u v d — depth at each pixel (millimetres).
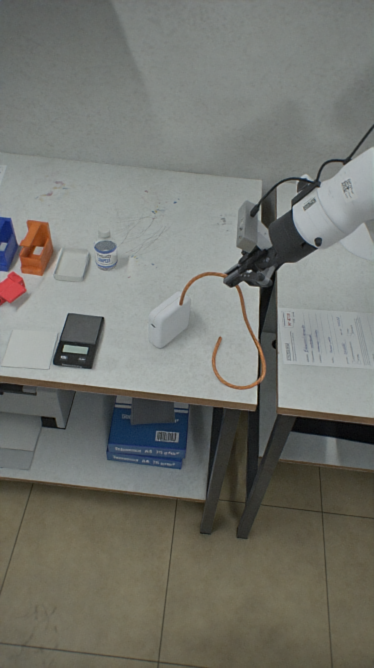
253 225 844
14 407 1530
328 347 1095
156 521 1643
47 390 1442
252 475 1538
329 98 1259
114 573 1544
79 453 1551
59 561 1556
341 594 1543
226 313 1138
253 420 1650
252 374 1043
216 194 1392
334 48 1176
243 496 1707
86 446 1566
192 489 1502
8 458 1517
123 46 1215
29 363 1026
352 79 1222
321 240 807
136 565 1561
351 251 1276
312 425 1643
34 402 1499
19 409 1536
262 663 1426
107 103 1321
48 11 1176
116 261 1190
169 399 1019
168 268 1213
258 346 1060
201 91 1275
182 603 1505
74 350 1035
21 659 1403
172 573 1552
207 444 1591
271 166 1409
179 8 1145
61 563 1553
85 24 1188
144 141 1389
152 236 1277
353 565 1595
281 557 1597
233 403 1008
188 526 1639
